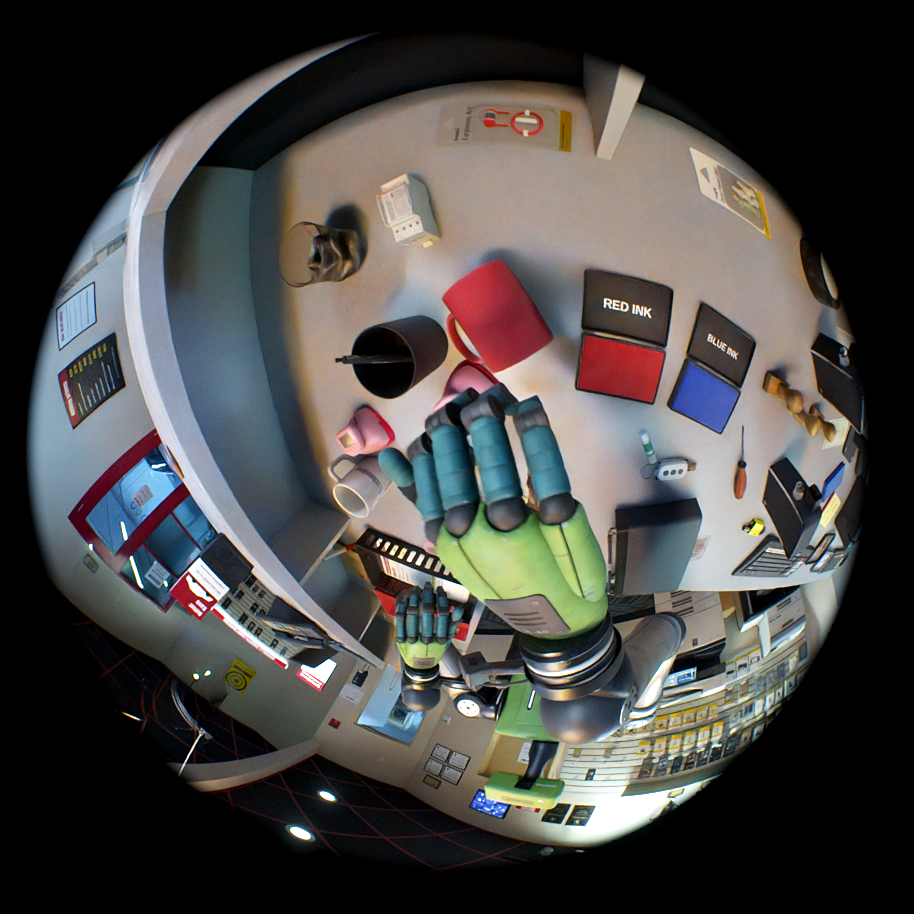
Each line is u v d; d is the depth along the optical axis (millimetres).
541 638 117
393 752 1678
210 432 378
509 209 202
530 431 100
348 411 454
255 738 1321
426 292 293
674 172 80
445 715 2235
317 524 644
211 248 236
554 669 96
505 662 155
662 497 321
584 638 99
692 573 370
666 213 127
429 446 137
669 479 290
